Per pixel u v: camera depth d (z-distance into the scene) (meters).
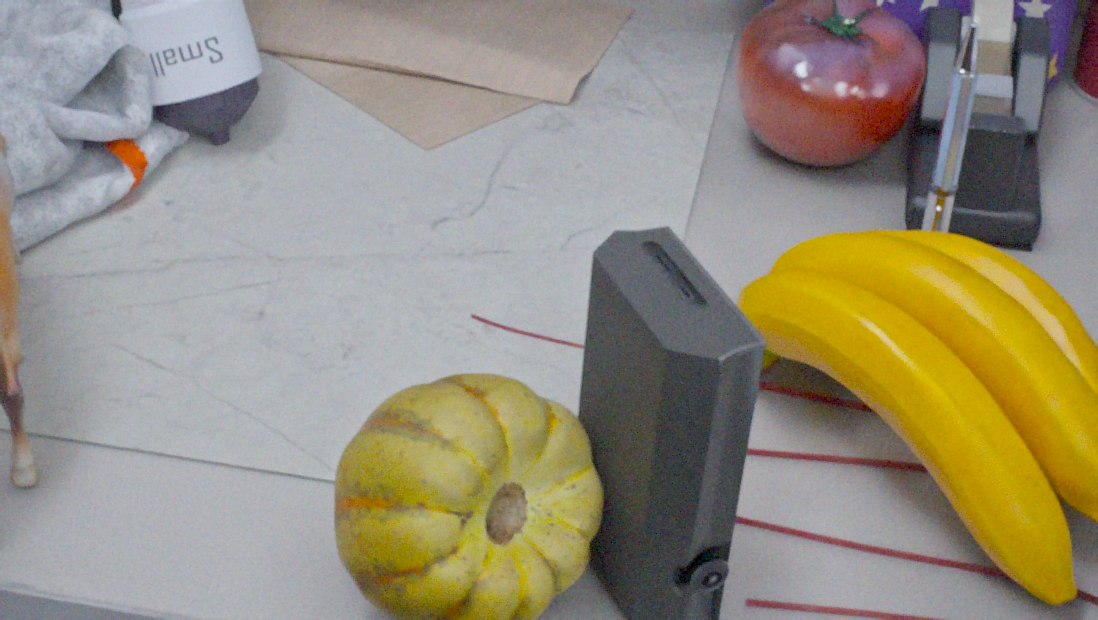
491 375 0.609
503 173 0.885
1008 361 0.643
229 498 0.683
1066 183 0.892
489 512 0.587
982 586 0.652
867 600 0.645
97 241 0.826
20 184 0.803
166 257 0.816
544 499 0.599
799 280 0.670
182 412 0.723
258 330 0.771
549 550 0.593
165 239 0.829
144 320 0.775
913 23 0.962
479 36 1.003
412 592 0.576
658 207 0.862
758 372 0.561
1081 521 0.683
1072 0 0.938
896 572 0.657
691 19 1.037
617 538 0.617
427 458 0.570
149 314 0.779
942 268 0.665
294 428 0.716
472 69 0.962
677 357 0.549
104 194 0.837
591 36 1.010
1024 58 0.876
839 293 0.657
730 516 0.596
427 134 0.913
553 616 0.635
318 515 0.676
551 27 1.018
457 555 0.574
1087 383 0.644
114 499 0.681
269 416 0.722
